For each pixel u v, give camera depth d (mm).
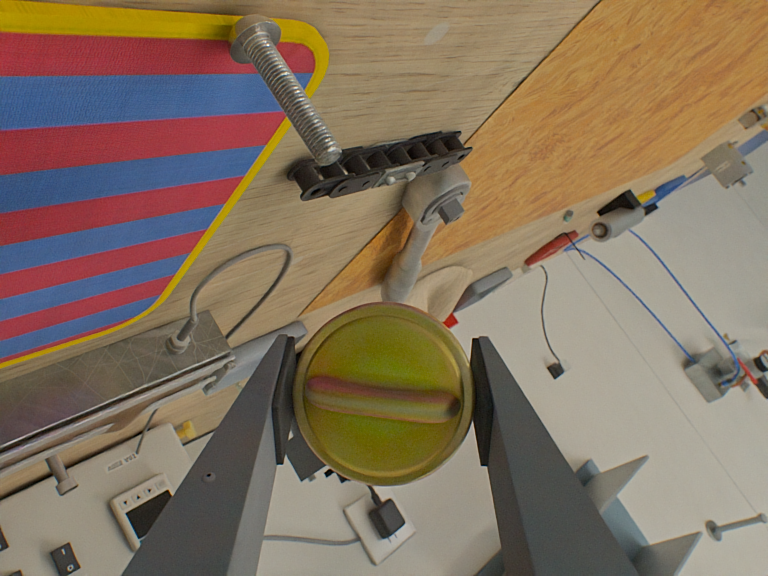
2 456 312
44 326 287
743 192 2390
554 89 411
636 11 371
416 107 317
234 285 396
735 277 1989
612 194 1075
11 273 234
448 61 293
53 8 150
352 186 310
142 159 217
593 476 1200
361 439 187
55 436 331
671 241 1886
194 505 140
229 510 138
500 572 989
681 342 1631
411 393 178
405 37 253
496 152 461
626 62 449
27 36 150
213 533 133
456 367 185
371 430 186
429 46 270
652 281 1711
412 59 272
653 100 606
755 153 2688
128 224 250
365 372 185
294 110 178
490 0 266
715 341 1724
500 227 742
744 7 498
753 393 1691
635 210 1138
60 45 157
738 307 1897
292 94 179
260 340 545
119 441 601
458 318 1242
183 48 181
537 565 127
